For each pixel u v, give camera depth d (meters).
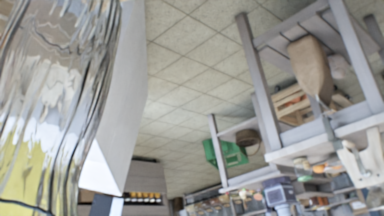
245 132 3.388
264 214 5.962
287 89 3.069
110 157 1.775
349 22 1.730
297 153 1.825
